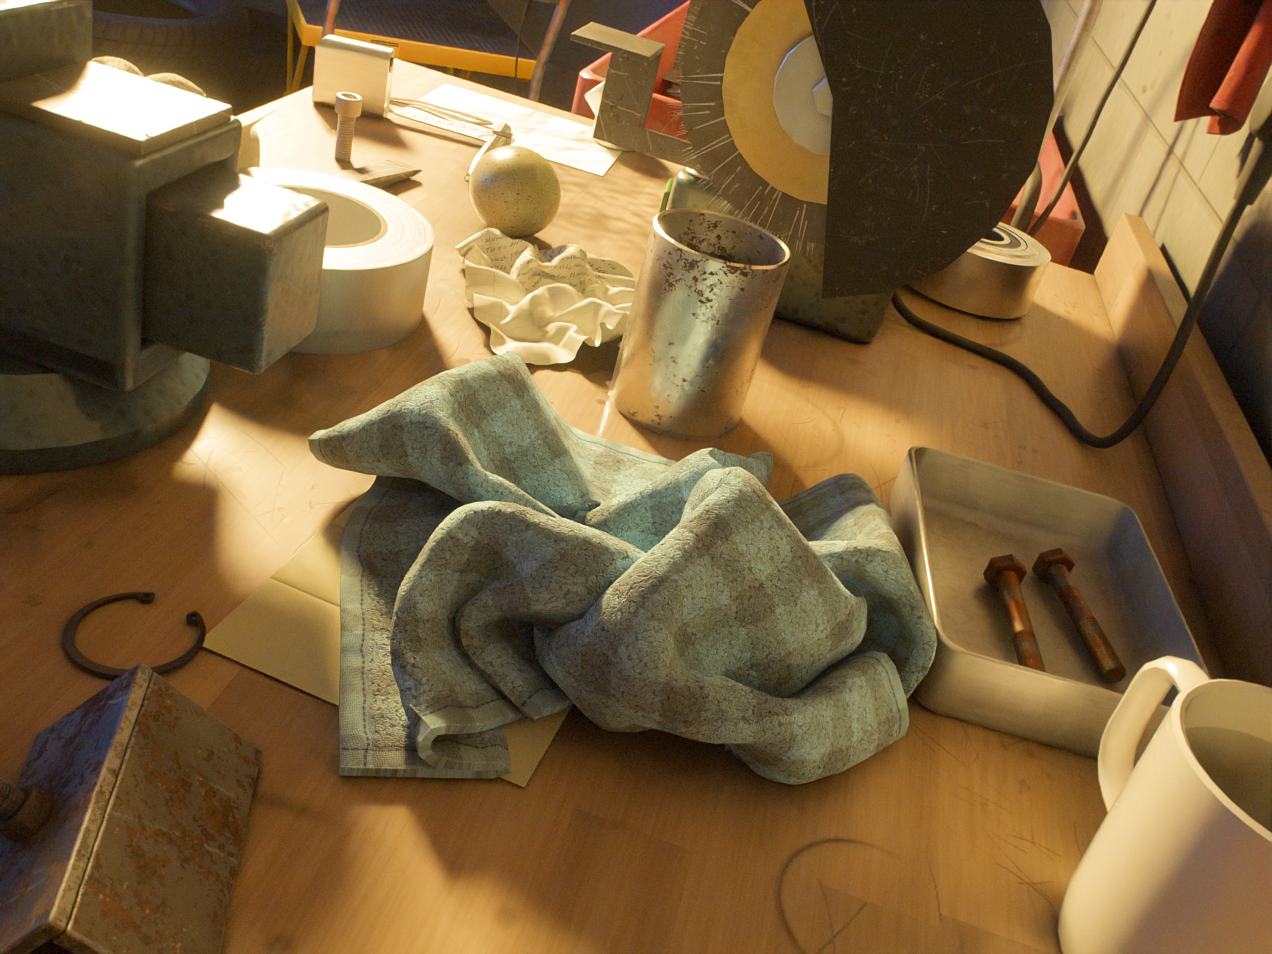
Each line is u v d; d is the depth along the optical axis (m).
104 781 0.318
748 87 0.673
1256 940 0.332
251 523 0.483
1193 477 0.678
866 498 0.544
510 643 0.439
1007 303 0.894
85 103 0.451
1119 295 0.957
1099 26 1.674
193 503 0.485
